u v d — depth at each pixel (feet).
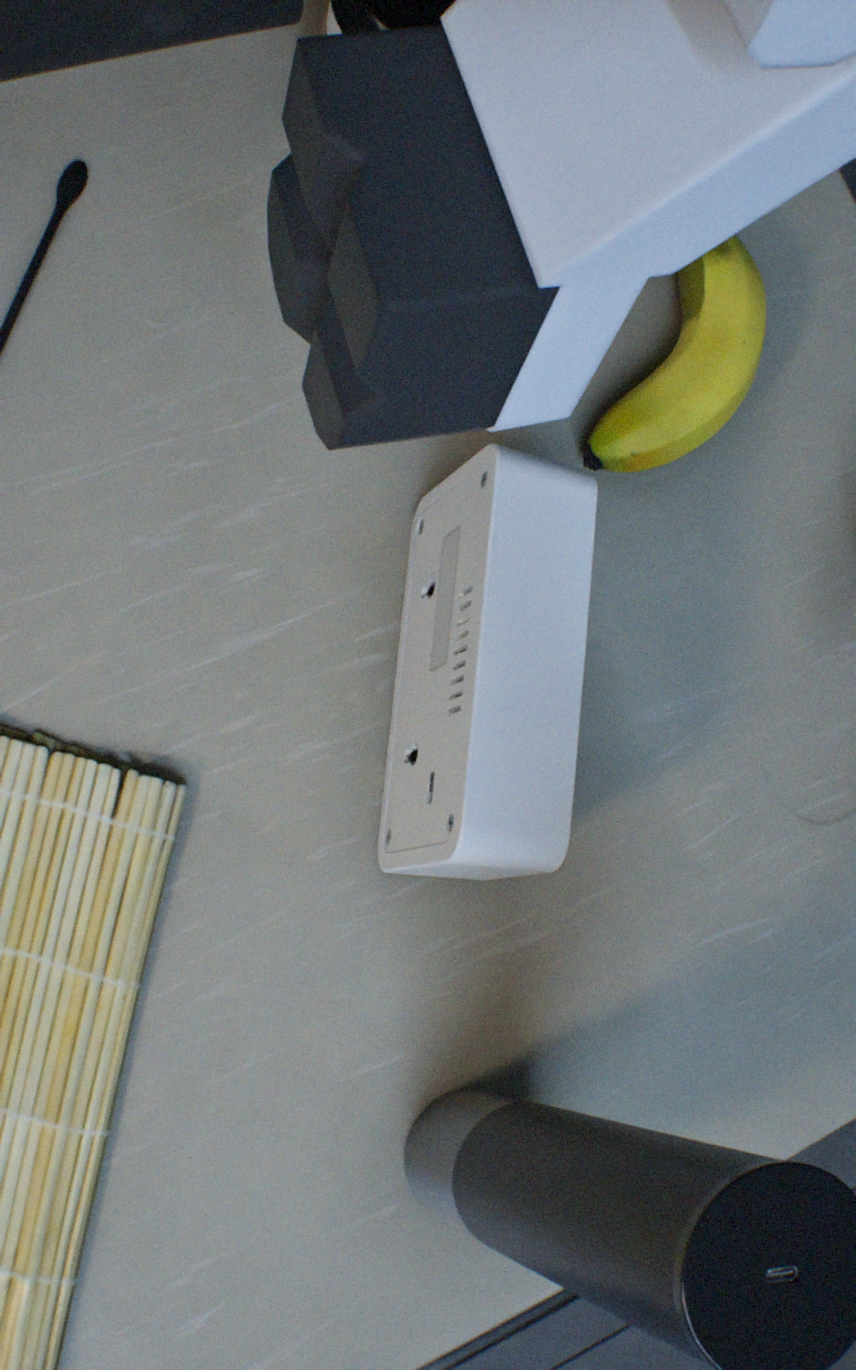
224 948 1.735
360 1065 1.759
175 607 1.788
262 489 1.846
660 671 1.966
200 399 1.842
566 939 1.863
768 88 0.212
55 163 1.837
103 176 1.853
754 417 2.079
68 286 1.815
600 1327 4.246
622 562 1.977
